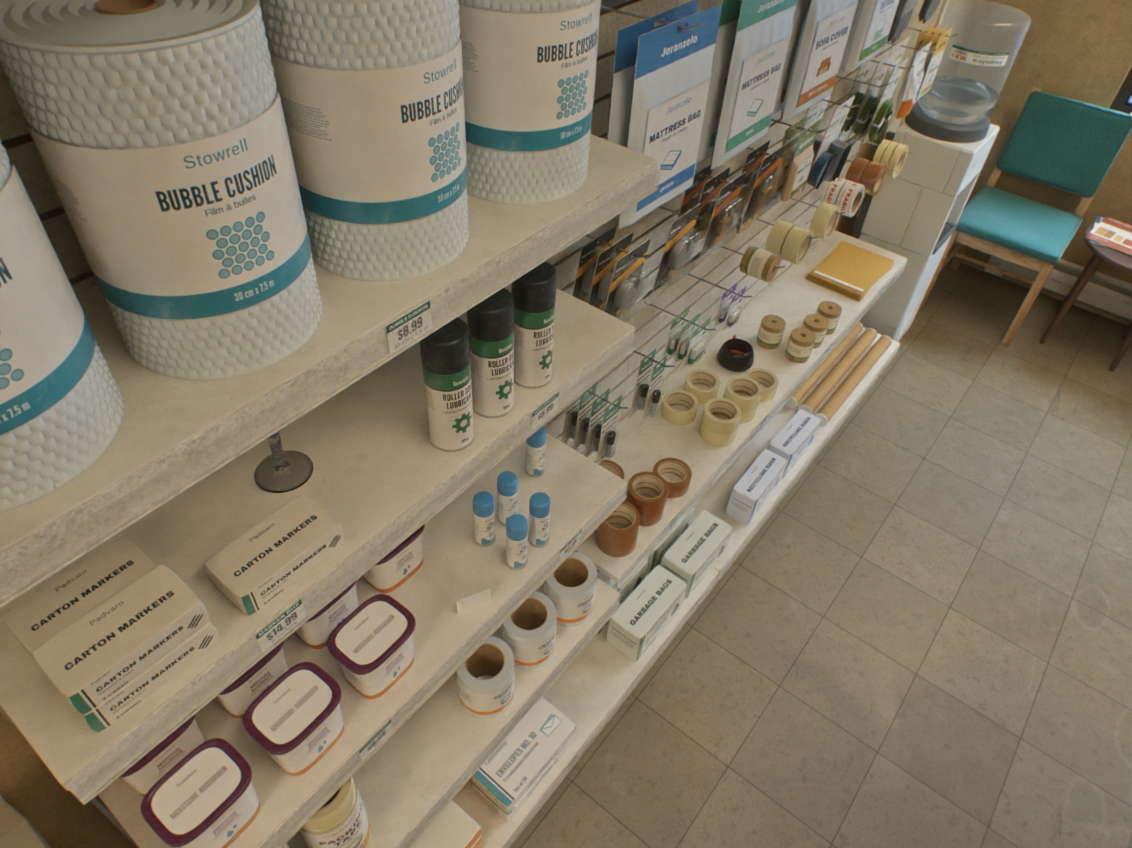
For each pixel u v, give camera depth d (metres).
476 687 1.515
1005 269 3.877
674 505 2.039
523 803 1.831
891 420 3.151
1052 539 2.740
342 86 0.720
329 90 0.724
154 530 0.983
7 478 0.604
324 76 0.716
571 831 1.981
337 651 1.161
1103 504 2.870
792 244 2.233
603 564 1.894
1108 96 3.304
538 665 1.682
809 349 2.456
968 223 3.381
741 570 2.587
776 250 2.272
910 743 2.186
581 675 2.077
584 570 1.748
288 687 1.118
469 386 1.046
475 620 1.339
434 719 1.597
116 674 0.775
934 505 2.831
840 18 1.643
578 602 1.698
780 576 2.576
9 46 0.544
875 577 2.590
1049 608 2.531
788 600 2.510
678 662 2.335
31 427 0.598
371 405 1.165
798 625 2.445
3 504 0.615
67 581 0.879
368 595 1.365
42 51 0.535
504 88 0.907
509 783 1.780
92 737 0.794
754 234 2.423
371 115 0.741
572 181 1.026
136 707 0.818
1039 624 2.486
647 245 1.459
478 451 1.108
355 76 0.715
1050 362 3.473
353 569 0.988
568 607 1.708
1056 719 2.256
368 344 0.812
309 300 0.778
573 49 0.901
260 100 0.633
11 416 0.579
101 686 0.766
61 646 0.779
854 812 2.045
